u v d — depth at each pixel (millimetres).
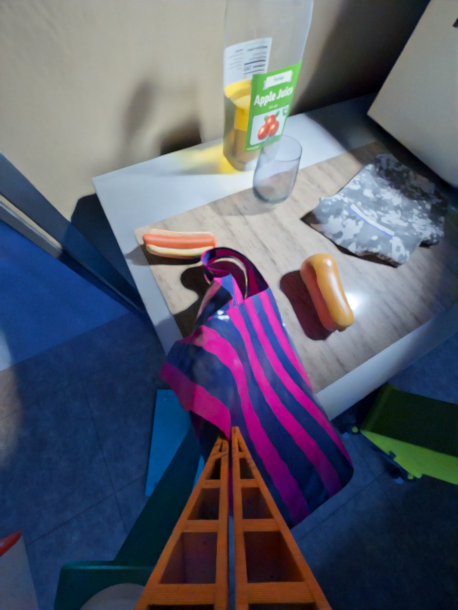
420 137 440
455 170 415
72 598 237
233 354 156
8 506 925
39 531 900
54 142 367
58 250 545
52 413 1059
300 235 390
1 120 315
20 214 439
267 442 165
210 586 51
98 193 410
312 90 513
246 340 188
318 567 896
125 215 394
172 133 447
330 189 434
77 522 917
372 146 488
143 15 294
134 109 381
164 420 1057
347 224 370
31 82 297
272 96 326
